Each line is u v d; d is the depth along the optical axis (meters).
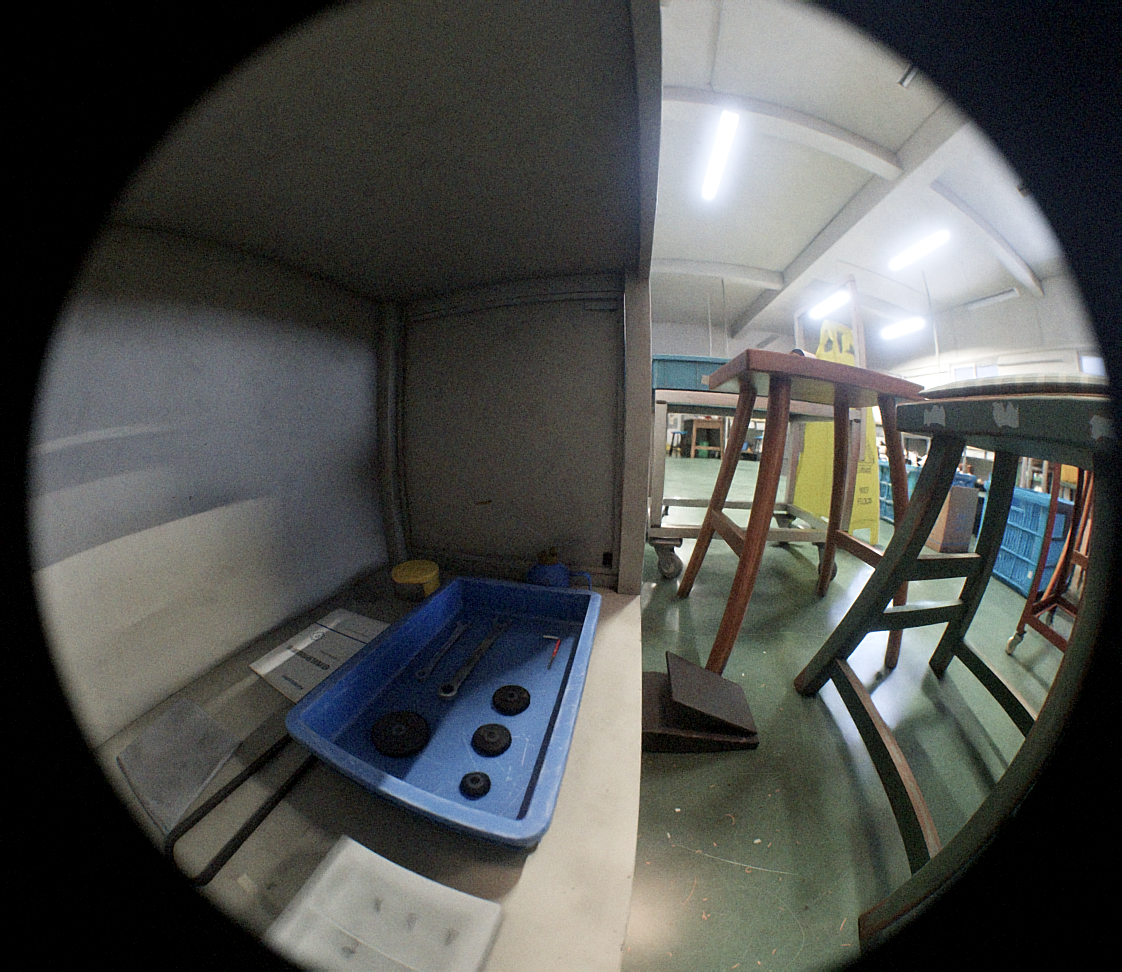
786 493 1.104
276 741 0.181
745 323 6.990
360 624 0.430
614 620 0.505
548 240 0.405
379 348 0.595
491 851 0.143
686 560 0.985
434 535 0.686
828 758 0.246
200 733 0.122
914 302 3.499
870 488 0.990
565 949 0.059
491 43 0.067
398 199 0.257
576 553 0.634
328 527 0.504
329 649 0.354
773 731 0.324
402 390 0.634
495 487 0.639
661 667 0.501
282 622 0.379
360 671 0.271
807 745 0.281
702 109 1.349
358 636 0.399
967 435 0.163
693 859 0.169
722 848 0.174
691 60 0.865
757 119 1.265
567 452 0.602
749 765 0.278
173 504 0.201
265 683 0.252
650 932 0.091
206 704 0.167
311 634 0.375
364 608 0.486
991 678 0.145
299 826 0.104
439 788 0.189
